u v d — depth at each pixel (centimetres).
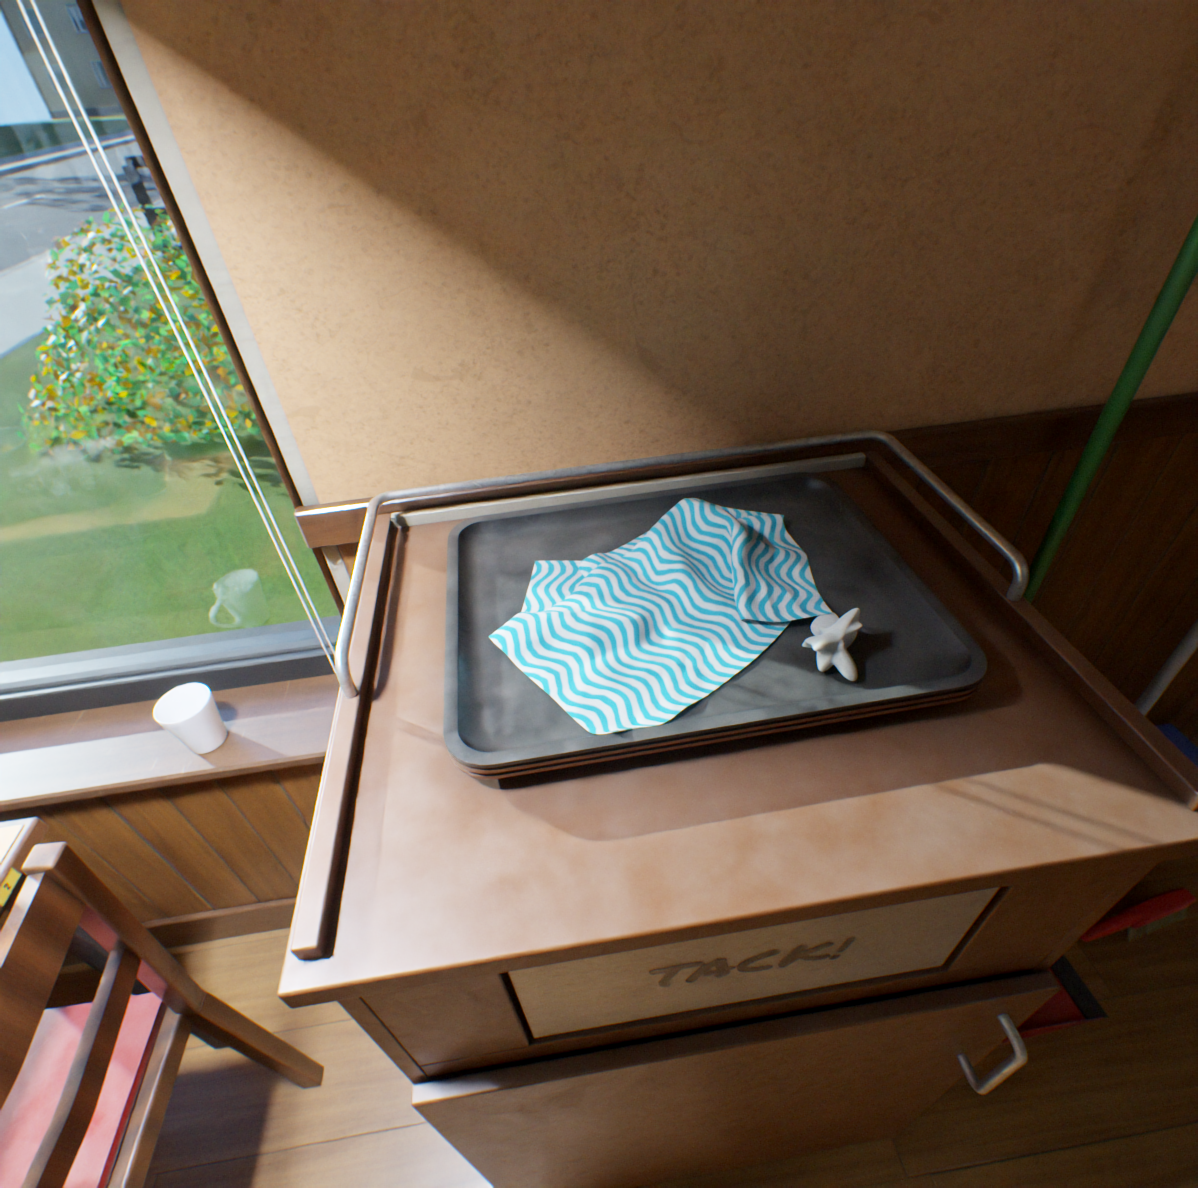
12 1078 59.8
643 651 58.7
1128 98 64.5
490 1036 56.5
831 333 75.8
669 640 59.3
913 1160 109.9
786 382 79.1
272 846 127.2
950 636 55.8
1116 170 68.6
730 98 60.0
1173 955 130.6
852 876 44.0
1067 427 86.2
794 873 44.5
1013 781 48.6
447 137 59.0
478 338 70.8
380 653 63.7
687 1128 82.6
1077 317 78.7
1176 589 113.8
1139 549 106.0
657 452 82.9
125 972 79.3
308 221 61.7
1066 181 68.6
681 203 65.0
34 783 107.3
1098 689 52.7
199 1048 129.4
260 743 110.5
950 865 44.1
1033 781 48.5
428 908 44.3
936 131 64.0
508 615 63.9
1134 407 85.7
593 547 71.4
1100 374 84.2
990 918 54.4
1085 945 132.9
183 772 106.9
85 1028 73.5
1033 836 45.3
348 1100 121.3
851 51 59.0
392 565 74.6
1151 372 85.1
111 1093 85.5
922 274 72.8
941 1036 69.6
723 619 61.0
